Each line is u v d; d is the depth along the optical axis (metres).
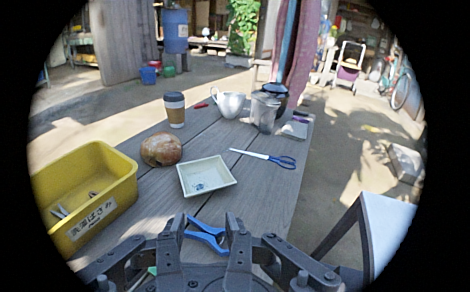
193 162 0.390
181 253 0.252
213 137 0.527
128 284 0.089
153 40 3.073
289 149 0.497
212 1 9.019
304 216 0.931
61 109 1.886
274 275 0.104
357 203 0.365
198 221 0.283
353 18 4.131
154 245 0.110
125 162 0.306
